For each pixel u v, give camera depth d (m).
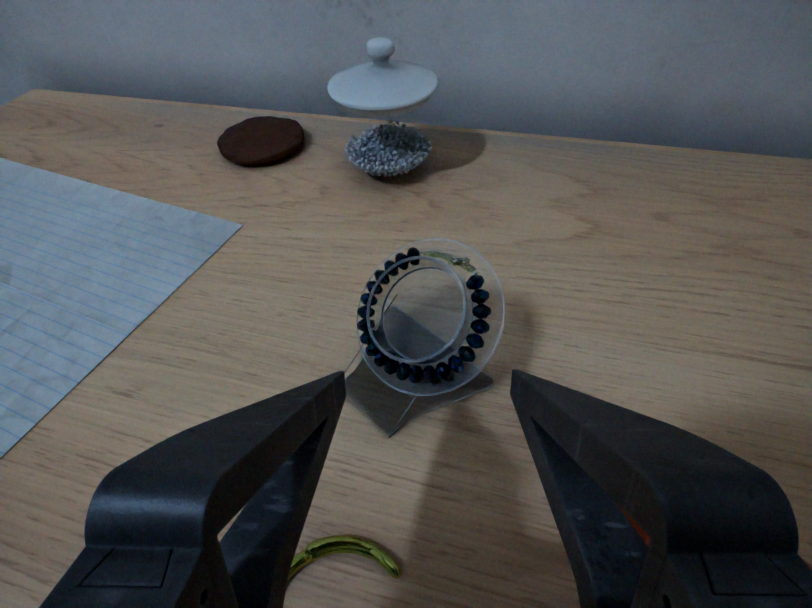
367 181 0.341
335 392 0.134
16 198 0.342
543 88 0.371
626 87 0.354
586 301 0.251
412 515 0.178
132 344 0.242
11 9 0.447
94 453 0.201
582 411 0.099
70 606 0.060
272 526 0.101
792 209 0.299
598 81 0.356
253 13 0.387
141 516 0.067
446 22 0.353
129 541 0.067
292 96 0.438
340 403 0.140
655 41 0.326
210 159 0.372
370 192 0.331
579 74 0.356
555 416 0.105
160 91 0.474
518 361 0.226
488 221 0.302
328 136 0.391
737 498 0.065
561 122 0.388
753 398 0.207
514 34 0.347
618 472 0.077
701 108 0.351
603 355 0.226
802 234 0.282
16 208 0.333
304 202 0.325
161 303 0.262
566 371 0.220
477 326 0.181
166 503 0.068
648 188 0.321
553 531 0.172
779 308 0.242
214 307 0.258
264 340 0.241
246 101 0.456
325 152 0.373
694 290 0.253
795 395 0.207
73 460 0.199
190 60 0.437
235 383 0.223
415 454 0.195
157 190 0.343
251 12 0.387
